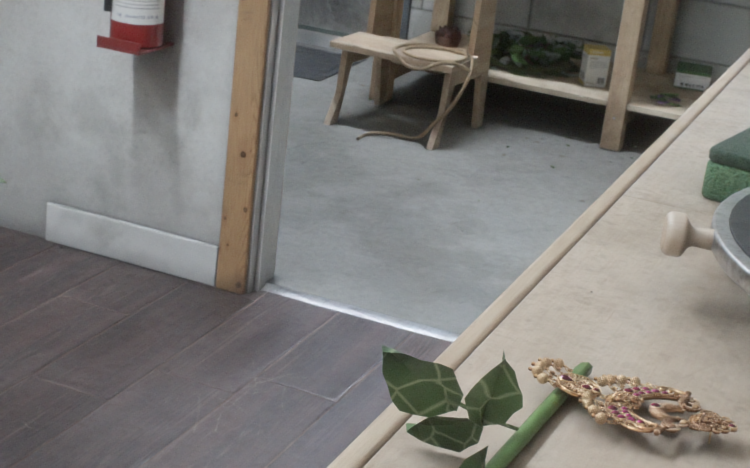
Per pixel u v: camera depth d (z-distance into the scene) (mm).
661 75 4742
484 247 3421
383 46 4244
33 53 3058
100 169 3069
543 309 680
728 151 864
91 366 2604
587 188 3961
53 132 3094
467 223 3575
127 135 3016
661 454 552
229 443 2386
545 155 4231
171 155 2985
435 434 533
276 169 2985
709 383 619
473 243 3440
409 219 3558
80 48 3005
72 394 2494
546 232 3572
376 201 3665
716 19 4702
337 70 4957
